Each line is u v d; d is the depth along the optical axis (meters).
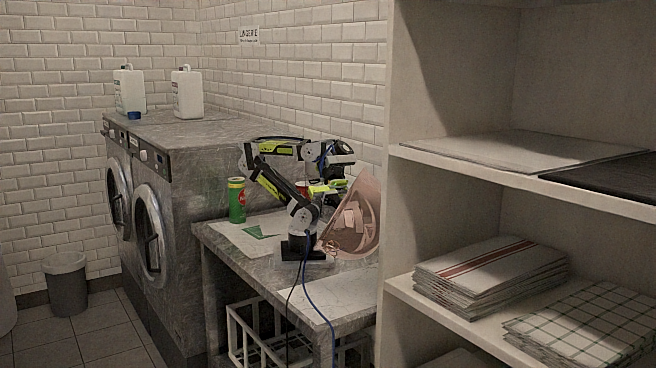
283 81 2.415
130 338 2.745
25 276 3.007
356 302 1.358
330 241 1.213
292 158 2.208
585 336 0.906
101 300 3.158
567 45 1.194
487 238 1.423
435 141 1.133
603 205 0.740
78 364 2.512
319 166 1.480
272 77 2.503
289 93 2.382
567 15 1.183
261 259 1.634
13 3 2.670
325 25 2.052
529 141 1.143
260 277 1.505
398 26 1.075
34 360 2.539
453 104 1.223
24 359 2.546
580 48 1.168
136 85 2.813
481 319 1.046
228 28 2.870
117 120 2.634
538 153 1.008
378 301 1.253
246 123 2.553
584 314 0.982
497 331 1.001
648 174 0.840
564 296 1.147
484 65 1.253
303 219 1.578
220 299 2.167
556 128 1.248
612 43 1.106
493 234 1.434
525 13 1.275
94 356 2.580
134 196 2.298
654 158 0.970
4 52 2.698
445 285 1.076
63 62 2.865
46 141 2.908
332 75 2.061
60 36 2.827
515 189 1.376
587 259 1.228
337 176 1.472
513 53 1.305
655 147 1.062
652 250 1.097
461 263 1.144
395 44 1.082
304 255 1.531
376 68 1.820
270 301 1.422
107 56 2.986
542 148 1.060
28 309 3.038
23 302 3.026
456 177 1.290
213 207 2.051
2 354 2.585
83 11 2.862
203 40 3.227
